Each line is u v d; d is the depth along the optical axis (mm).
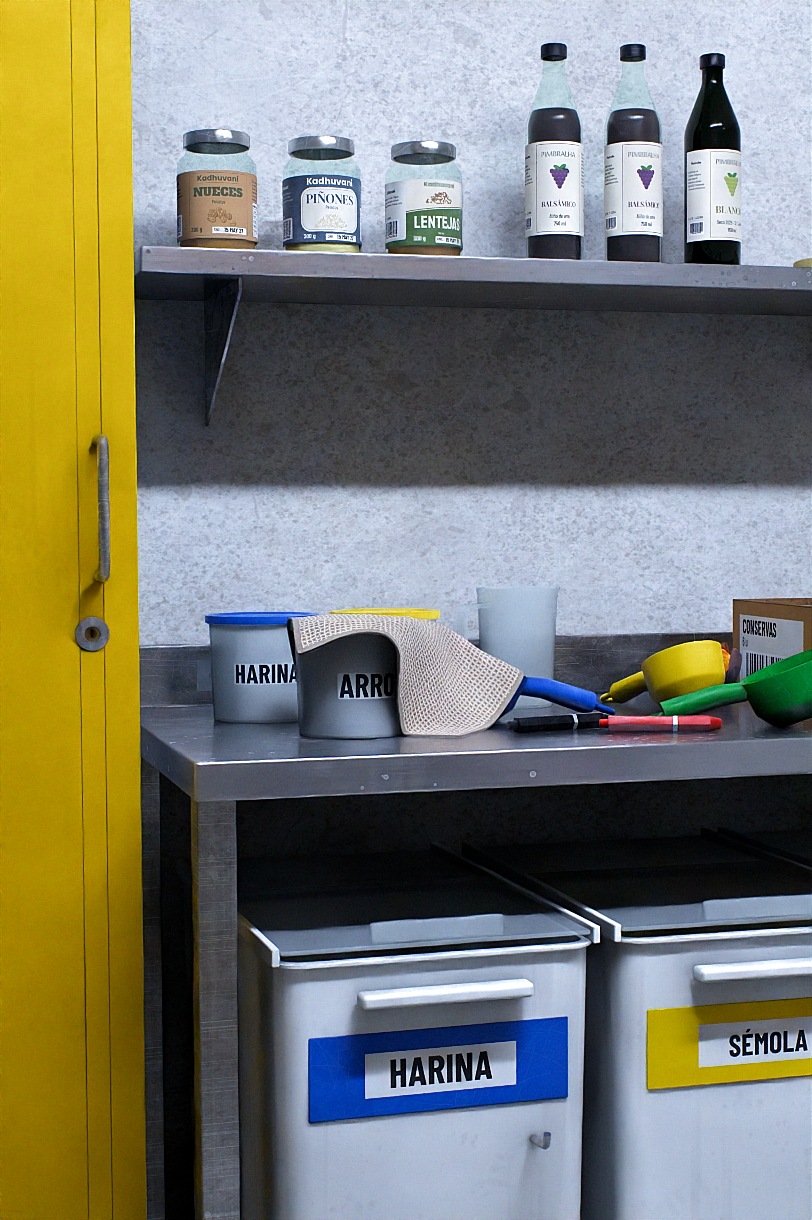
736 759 2031
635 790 2649
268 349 2484
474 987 1907
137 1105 2023
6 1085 1985
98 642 1990
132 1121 2022
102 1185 2016
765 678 2134
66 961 1996
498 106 2556
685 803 2670
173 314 2449
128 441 1992
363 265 2237
